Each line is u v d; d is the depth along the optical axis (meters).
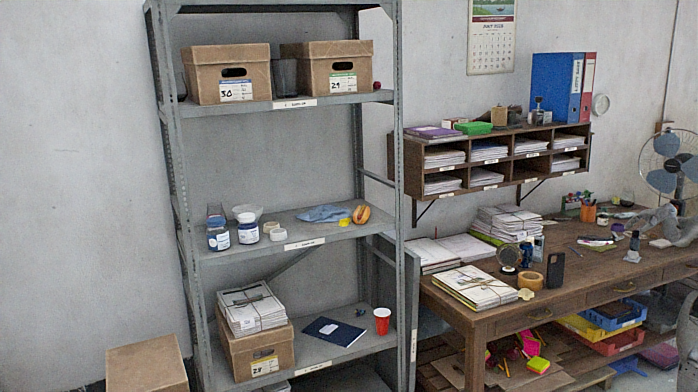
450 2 2.511
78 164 2.000
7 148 1.889
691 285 3.466
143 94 2.036
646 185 3.249
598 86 3.066
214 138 2.194
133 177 2.096
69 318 2.125
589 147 2.761
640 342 2.685
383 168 2.581
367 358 2.794
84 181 2.024
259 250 1.939
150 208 2.154
